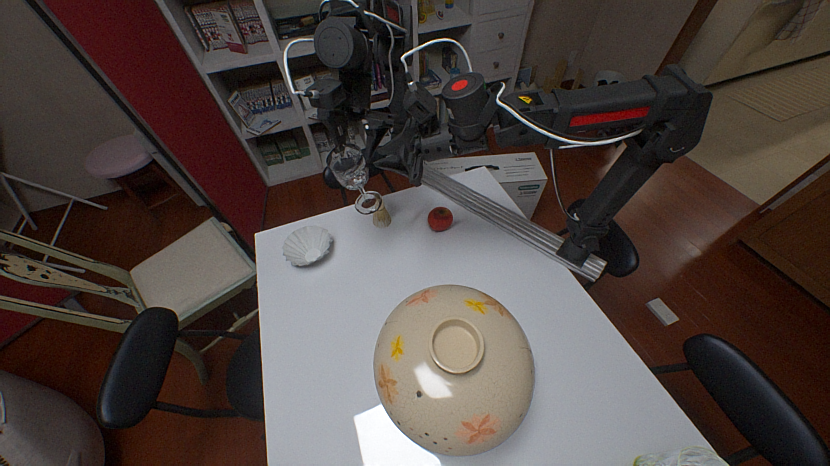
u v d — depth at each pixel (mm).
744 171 1984
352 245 864
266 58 1495
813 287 1362
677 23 1862
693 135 449
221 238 1230
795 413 596
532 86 2365
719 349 688
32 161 1715
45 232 1866
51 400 915
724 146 2146
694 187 1911
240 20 1478
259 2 1329
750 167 2005
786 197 1643
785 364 1267
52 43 1403
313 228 847
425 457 560
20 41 1362
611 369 641
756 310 1412
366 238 878
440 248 847
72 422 928
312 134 2074
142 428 1205
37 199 1870
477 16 1712
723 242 1650
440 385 433
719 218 1752
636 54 2144
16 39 1354
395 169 534
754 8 2073
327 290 779
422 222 908
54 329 1474
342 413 608
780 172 1967
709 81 2468
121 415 660
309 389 637
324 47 431
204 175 1299
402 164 524
